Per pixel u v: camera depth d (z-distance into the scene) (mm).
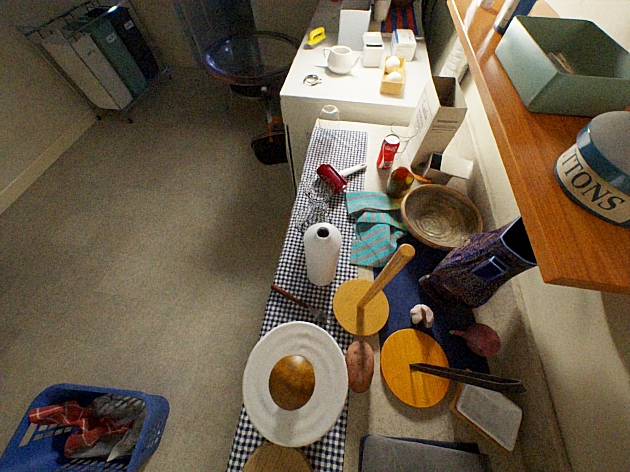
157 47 2838
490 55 432
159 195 1934
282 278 638
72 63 1945
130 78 2343
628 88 297
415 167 854
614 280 214
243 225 1792
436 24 1432
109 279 1569
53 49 1865
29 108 1912
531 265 358
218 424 1189
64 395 1104
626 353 339
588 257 226
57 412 1056
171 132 2340
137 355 1343
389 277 338
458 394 480
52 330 1406
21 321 1431
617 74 337
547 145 307
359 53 1173
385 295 615
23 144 1907
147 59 2500
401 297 613
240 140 2284
